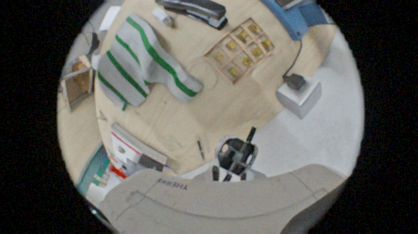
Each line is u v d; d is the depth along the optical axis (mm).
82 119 490
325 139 94
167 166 410
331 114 96
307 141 139
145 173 67
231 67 179
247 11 109
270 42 127
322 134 107
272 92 215
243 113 248
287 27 103
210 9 81
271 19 110
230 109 241
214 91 215
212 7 79
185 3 73
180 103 229
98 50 140
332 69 96
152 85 200
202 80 201
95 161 502
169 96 218
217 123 264
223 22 124
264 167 204
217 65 180
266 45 136
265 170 195
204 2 73
